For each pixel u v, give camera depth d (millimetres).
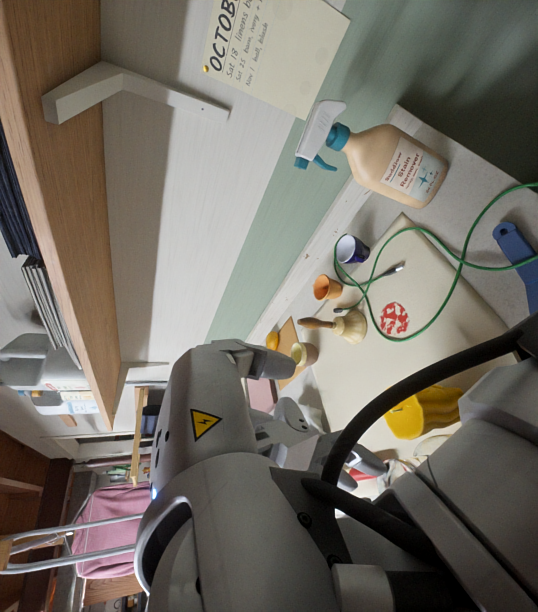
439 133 431
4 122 187
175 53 348
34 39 179
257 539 59
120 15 304
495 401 72
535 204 302
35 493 2092
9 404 1193
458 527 58
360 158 362
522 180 649
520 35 386
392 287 497
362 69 403
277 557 55
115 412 922
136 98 381
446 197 412
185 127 428
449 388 352
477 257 361
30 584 1825
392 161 368
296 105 430
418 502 68
